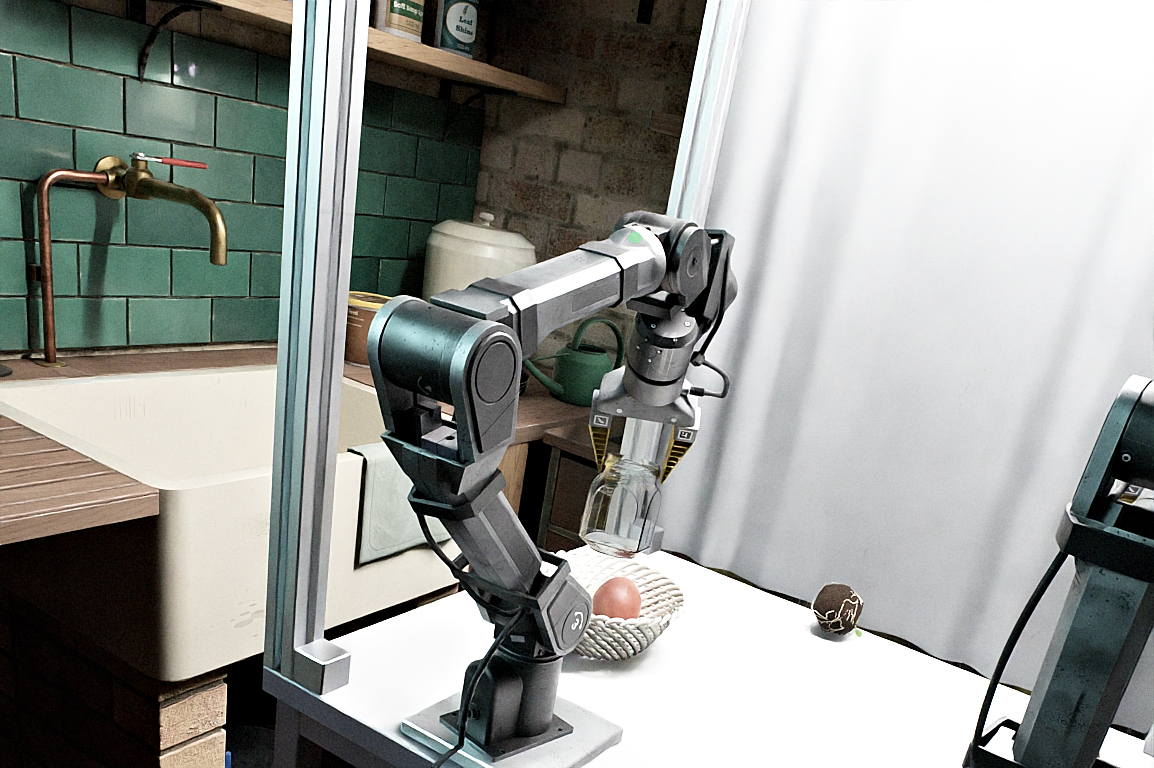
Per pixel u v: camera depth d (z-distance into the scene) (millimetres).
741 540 1419
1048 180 1104
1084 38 1051
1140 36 1019
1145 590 547
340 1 719
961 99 1127
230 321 1718
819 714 1085
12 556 1304
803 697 1115
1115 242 1086
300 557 891
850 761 1003
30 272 1401
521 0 1961
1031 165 1104
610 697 1030
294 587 901
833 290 1245
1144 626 562
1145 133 1045
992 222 1133
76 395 1401
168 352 1642
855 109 1183
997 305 1163
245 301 1729
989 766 657
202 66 1510
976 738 653
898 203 1190
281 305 817
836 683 1165
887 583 1312
